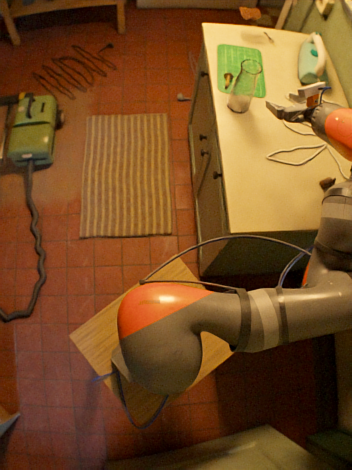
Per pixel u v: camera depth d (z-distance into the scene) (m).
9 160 1.922
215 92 1.156
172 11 2.406
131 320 0.668
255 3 2.444
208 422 1.640
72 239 1.834
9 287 1.724
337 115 0.748
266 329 0.686
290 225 1.045
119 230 1.859
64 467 1.485
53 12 2.319
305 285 0.811
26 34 2.228
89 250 1.827
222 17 2.437
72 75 2.134
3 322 1.669
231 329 0.685
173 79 2.190
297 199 1.072
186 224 1.920
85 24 2.292
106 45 2.237
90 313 1.739
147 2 2.322
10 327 1.667
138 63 2.207
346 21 1.099
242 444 1.435
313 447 1.535
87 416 1.586
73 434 1.548
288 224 1.046
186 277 1.131
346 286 0.693
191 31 2.349
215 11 2.453
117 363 0.895
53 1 1.949
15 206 1.850
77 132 2.013
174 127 2.082
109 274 1.804
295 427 1.664
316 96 0.816
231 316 0.686
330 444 1.434
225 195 1.066
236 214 1.037
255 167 1.087
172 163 2.013
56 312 1.720
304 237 1.137
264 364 1.751
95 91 2.110
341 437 1.497
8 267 1.753
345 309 0.668
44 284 1.752
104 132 2.019
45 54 2.176
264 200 1.059
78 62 2.164
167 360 0.636
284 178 1.088
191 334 0.674
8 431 1.502
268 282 1.876
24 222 1.830
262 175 1.082
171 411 1.640
